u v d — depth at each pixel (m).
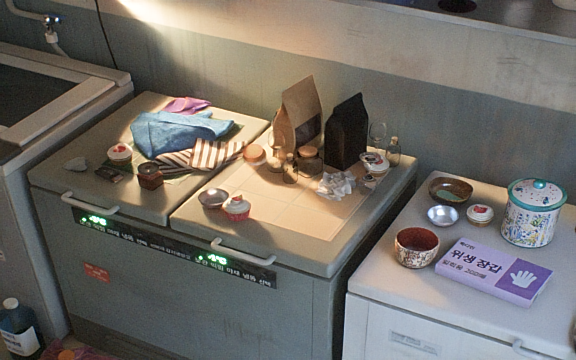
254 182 2.263
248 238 2.072
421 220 2.168
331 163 2.309
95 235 2.359
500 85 2.160
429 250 2.037
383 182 2.261
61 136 2.474
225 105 2.660
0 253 2.622
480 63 2.144
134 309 2.531
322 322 2.140
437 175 2.331
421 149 2.416
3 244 2.576
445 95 2.257
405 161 2.342
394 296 1.948
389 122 2.405
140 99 2.632
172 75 2.681
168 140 2.365
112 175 2.271
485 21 1.752
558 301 1.921
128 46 2.685
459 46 2.140
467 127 2.292
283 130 2.278
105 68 2.690
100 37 2.717
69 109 2.495
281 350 2.312
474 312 1.894
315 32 2.316
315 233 2.085
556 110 2.133
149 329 2.569
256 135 2.466
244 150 2.310
